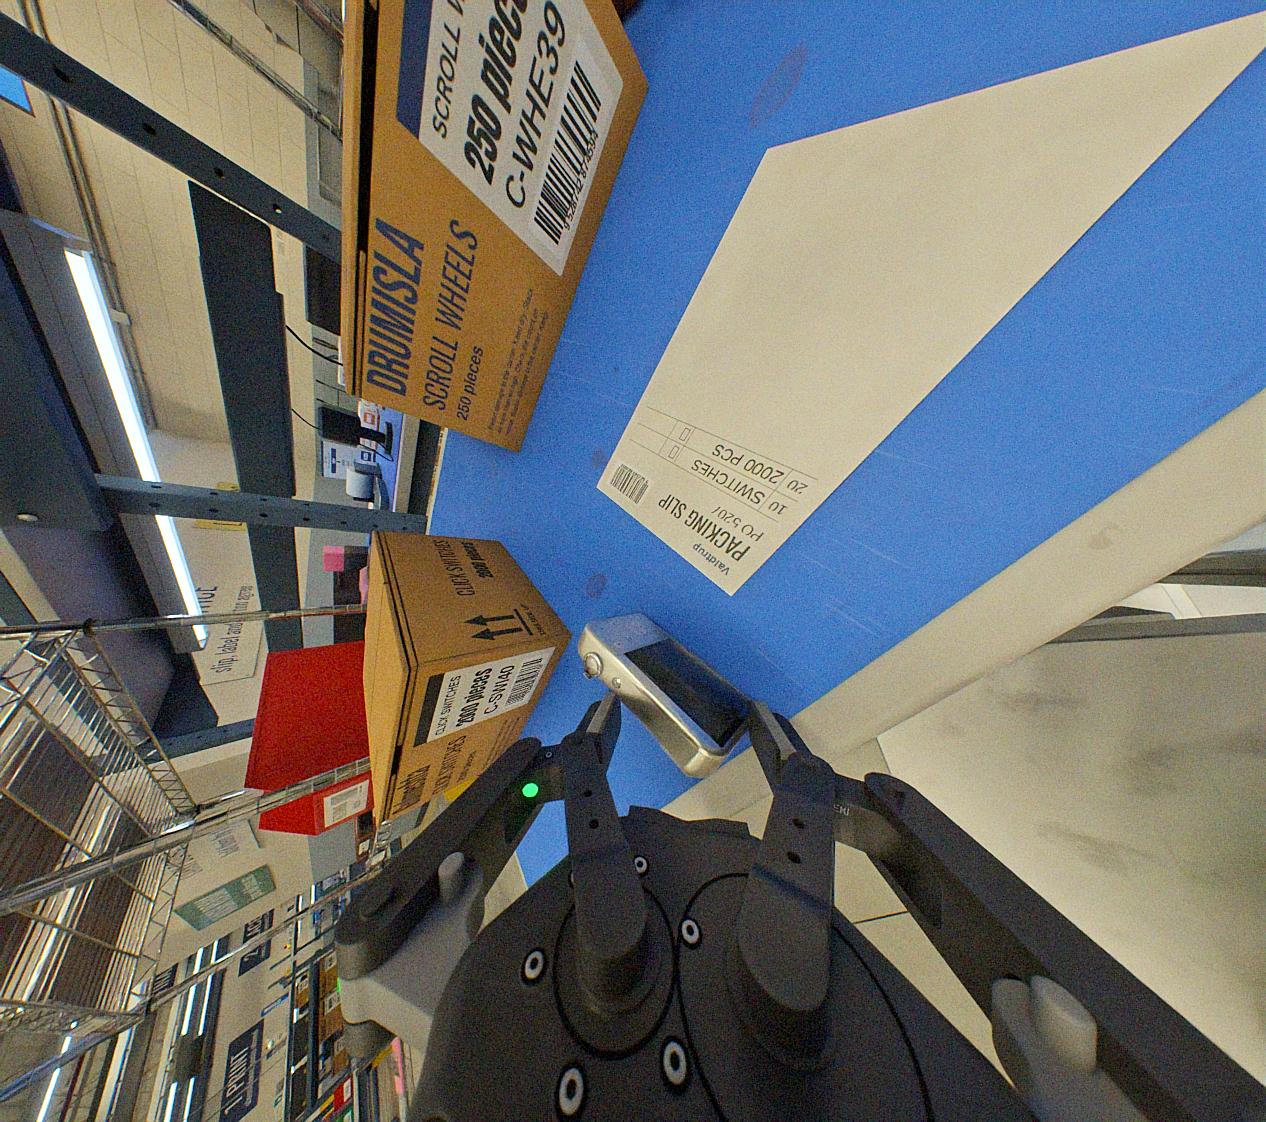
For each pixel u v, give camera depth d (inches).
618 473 8.46
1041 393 3.46
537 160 7.53
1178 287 2.90
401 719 7.58
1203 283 2.81
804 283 5.12
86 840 60.45
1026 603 3.58
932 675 4.15
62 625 17.50
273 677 22.92
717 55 6.31
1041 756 6.79
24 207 18.81
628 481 8.17
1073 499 3.31
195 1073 253.25
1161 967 5.82
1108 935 6.21
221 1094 205.98
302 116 122.81
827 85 4.92
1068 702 6.54
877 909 29.40
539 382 11.38
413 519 25.46
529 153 7.38
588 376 9.51
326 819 21.13
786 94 5.36
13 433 12.14
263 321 19.84
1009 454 3.62
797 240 5.20
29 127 99.09
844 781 3.31
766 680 5.66
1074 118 3.26
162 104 107.60
